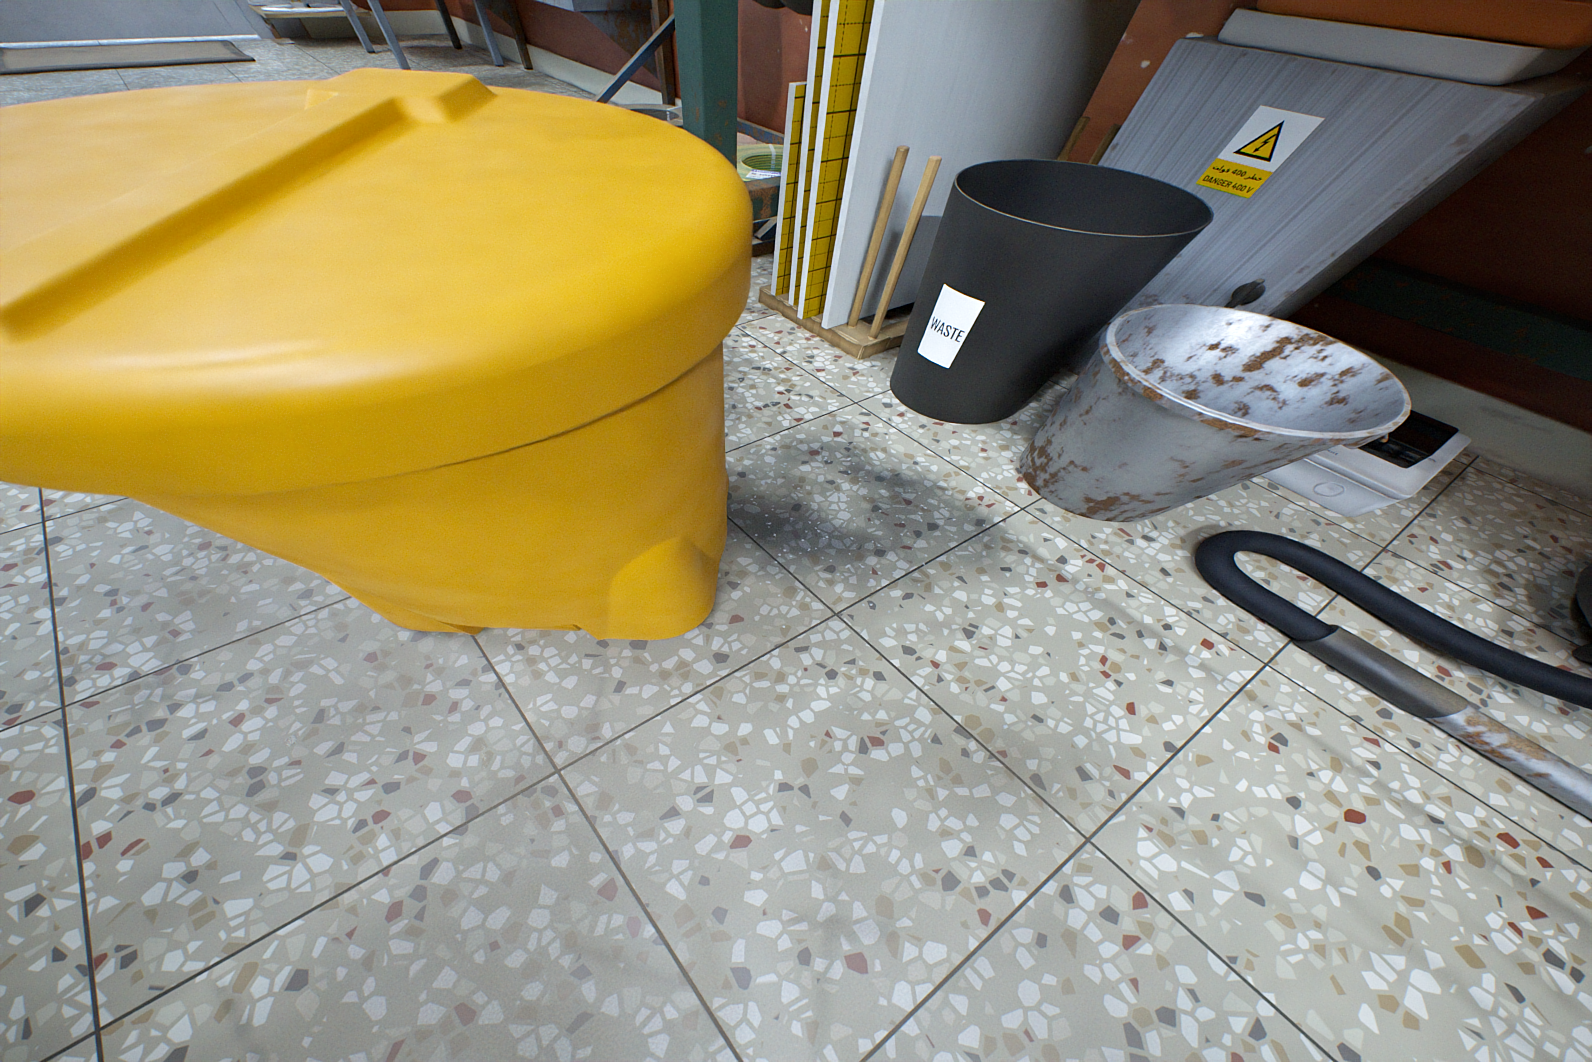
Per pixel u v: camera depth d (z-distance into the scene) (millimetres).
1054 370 590
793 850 367
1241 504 607
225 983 311
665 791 387
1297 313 733
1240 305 568
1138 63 694
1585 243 533
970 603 504
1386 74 408
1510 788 416
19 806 363
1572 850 389
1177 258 583
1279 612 481
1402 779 416
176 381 112
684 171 200
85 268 125
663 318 163
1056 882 362
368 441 138
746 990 319
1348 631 463
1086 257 426
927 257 742
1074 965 334
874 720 428
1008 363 557
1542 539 592
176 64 1653
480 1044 299
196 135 202
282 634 453
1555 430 621
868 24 476
